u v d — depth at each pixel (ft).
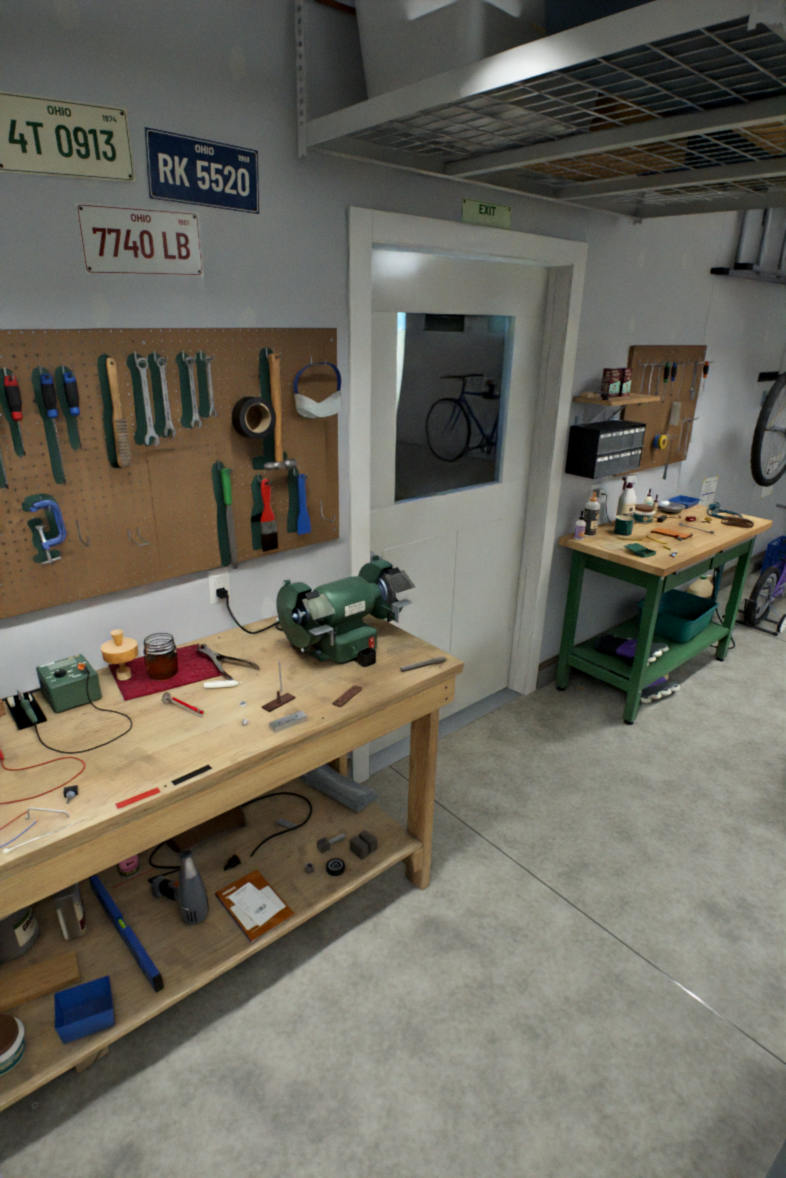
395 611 6.235
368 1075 5.453
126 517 5.679
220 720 5.241
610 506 11.152
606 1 3.536
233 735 5.057
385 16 4.746
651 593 9.504
